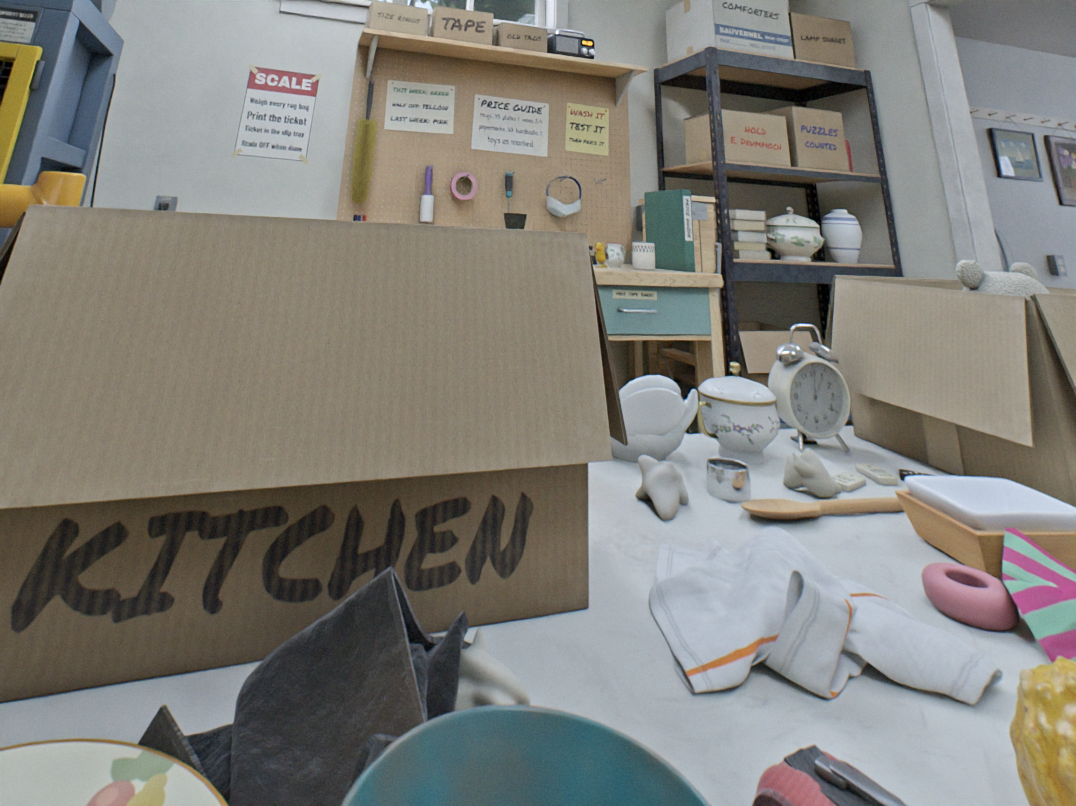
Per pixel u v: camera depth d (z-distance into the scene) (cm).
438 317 46.1
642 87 311.8
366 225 47.7
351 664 31.8
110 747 27.4
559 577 45.5
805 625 38.7
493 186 268.9
